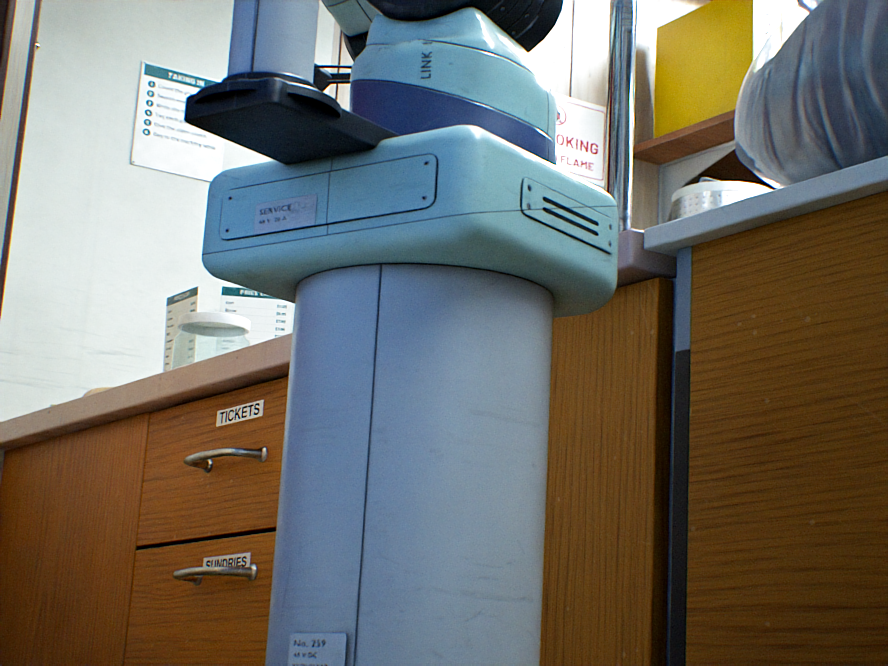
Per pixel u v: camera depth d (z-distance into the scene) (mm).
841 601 1295
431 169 1100
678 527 1452
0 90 1728
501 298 1149
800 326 1388
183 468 2203
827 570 1312
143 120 2955
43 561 2493
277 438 2027
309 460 1131
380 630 1074
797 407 1372
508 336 1145
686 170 3531
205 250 1198
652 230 1527
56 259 2820
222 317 2376
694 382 1473
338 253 1137
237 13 1114
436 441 1107
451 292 1136
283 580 1126
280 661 1107
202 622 2079
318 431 1132
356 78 1252
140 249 2906
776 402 1391
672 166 3569
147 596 2209
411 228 1101
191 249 2958
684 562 1438
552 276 1165
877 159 1331
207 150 3011
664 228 1514
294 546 1122
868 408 1313
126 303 2872
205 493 2141
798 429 1366
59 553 2454
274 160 1193
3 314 2752
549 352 1191
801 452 1358
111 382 2828
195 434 2196
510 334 1147
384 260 1136
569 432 1597
